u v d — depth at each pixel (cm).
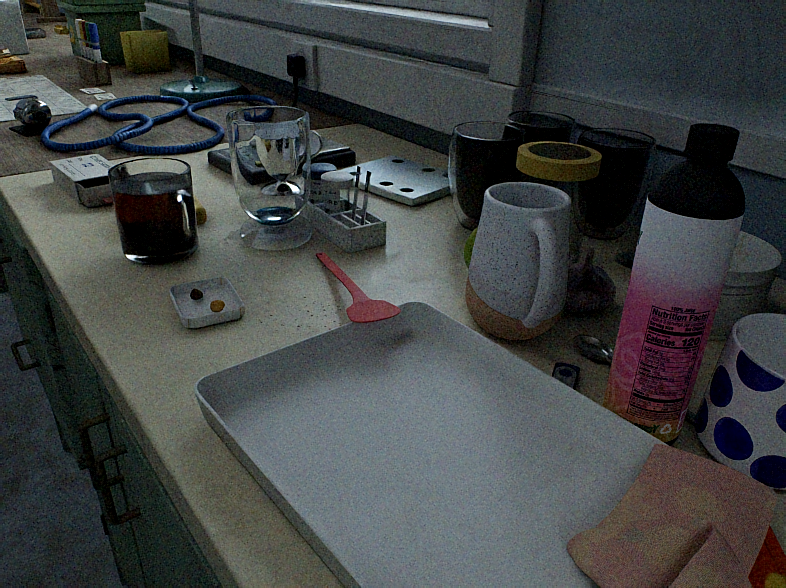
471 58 93.2
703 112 70.0
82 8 165.4
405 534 36.5
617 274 67.5
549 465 41.7
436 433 44.2
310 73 123.8
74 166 85.9
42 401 187.1
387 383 49.2
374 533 36.5
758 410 38.5
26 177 90.8
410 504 38.5
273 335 55.4
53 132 112.5
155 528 71.1
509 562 35.0
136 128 105.3
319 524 37.0
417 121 103.6
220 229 75.7
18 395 189.2
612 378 43.4
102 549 141.9
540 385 46.8
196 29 136.5
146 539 82.1
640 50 73.9
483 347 50.7
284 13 131.7
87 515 150.2
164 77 160.9
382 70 107.4
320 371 50.3
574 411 44.8
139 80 156.7
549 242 46.9
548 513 38.1
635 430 41.3
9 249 113.5
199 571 56.7
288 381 49.0
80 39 153.8
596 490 39.8
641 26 73.1
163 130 115.1
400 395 47.9
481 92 90.6
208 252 70.0
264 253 70.0
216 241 72.6
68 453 168.3
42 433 174.9
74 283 62.9
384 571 34.3
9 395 189.1
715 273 37.1
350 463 41.4
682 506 35.6
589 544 33.0
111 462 87.8
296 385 48.7
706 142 35.0
